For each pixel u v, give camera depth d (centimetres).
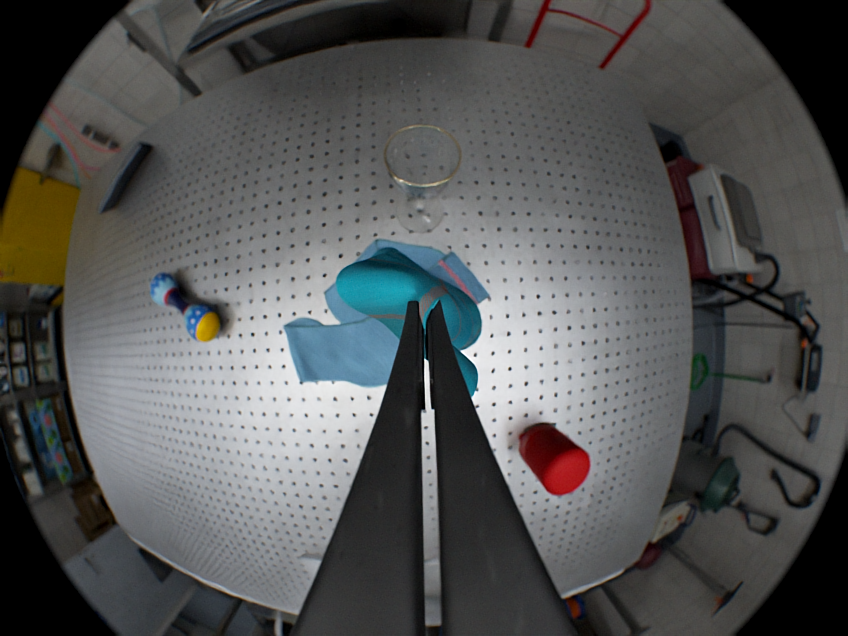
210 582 37.8
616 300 38.7
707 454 89.6
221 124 35.4
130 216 34.8
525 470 38.9
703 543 89.6
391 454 5.4
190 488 37.0
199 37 24.8
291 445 37.5
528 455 34.5
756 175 58.4
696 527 106.2
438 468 5.2
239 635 120.4
